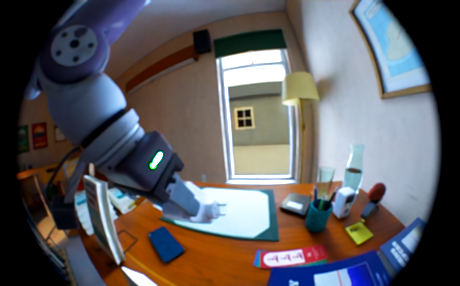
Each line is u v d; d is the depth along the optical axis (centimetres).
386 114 21.7
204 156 160.1
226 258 22.6
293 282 9.7
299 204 38.3
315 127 109.8
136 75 162.6
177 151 172.2
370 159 34.7
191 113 154.6
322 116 90.6
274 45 106.5
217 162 156.1
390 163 20.8
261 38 108.4
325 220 23.1
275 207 41.7
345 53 36.6
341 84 52.2
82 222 17.3
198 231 32.7
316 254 17.4
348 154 55.4
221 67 140.0
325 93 77.2
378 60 16.1
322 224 23.4
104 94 5.1
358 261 6.9
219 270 19.0
